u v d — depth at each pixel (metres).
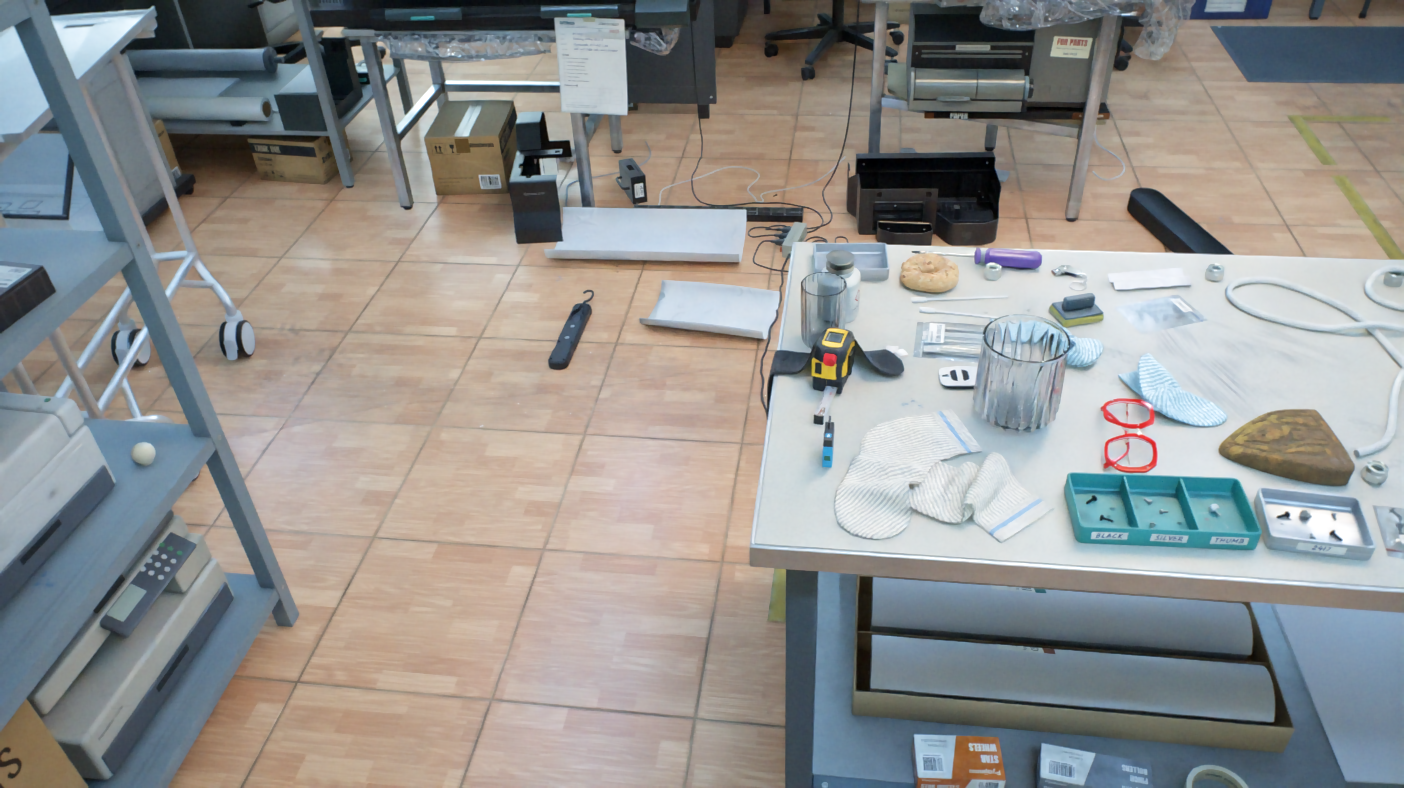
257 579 2.137
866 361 1.528
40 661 1.523
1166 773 1.627
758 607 2.207
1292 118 3.967
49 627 1.564
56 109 1.531
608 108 3.315
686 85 4.132
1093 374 1.481
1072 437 1.377
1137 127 3.968
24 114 2.133
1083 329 1.568
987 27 3.212
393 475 2.587
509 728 2.000
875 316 1.619
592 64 3.238
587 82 3.276
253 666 2.142
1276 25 4.746
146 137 2.744
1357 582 1.165
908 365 1.516
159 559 1.923
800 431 1.411
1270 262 1.692
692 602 2.226
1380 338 1.505
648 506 2.462
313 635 2.199
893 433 1.390
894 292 1.670
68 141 1.562
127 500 1.779
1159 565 1.197
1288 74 4.294
